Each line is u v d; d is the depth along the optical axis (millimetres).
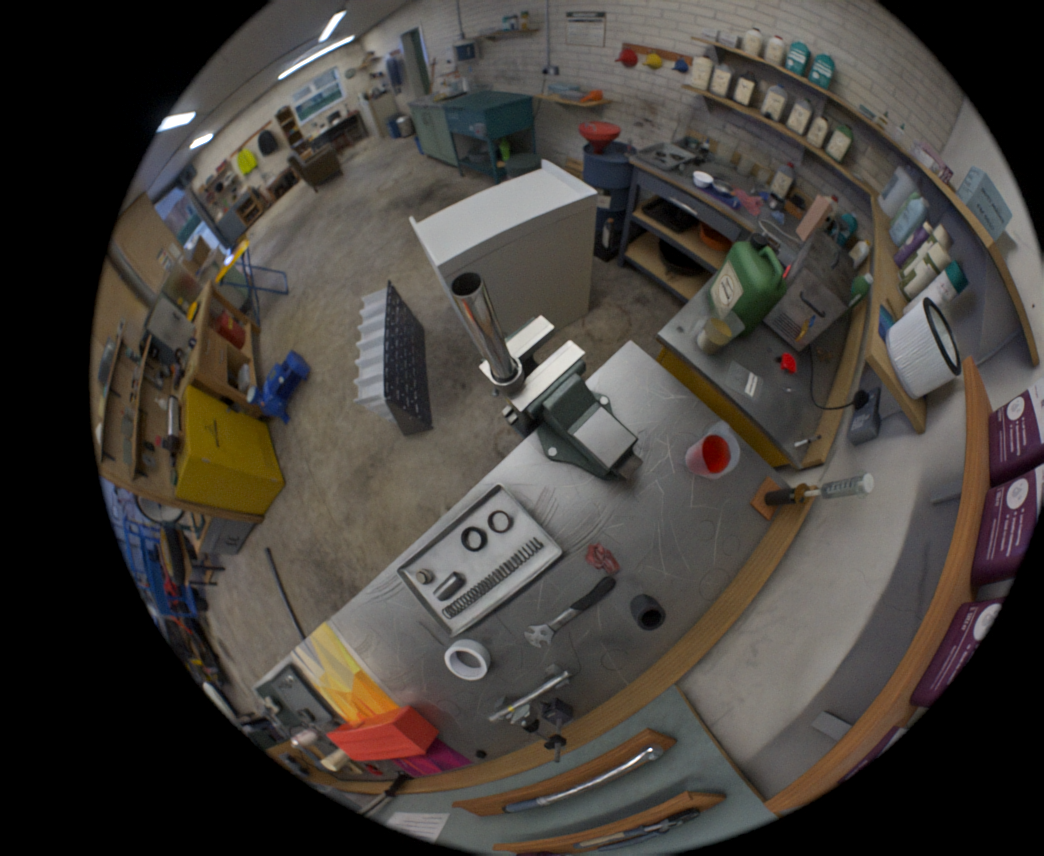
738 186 1220
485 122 1731
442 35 1539
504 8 1058
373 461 1506
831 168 902
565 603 542
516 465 667
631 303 1947
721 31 657
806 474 656
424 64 2279
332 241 2348
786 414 736
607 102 1529
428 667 443
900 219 475
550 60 1458
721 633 421
